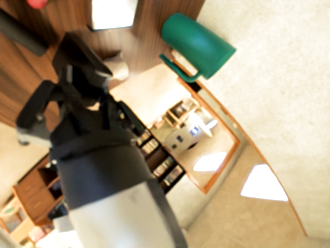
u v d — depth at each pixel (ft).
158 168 5.765
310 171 0.941
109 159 0.221
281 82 0.847
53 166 0.230
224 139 13.009
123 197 0.194
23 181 2.985
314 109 0.684
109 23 0.464
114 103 0.464
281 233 1.945
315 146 0.799
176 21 0.757
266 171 4.548
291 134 1.013
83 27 0.442
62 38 0.404
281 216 2.382
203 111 31.213
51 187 3.531
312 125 0.759
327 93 0.517
